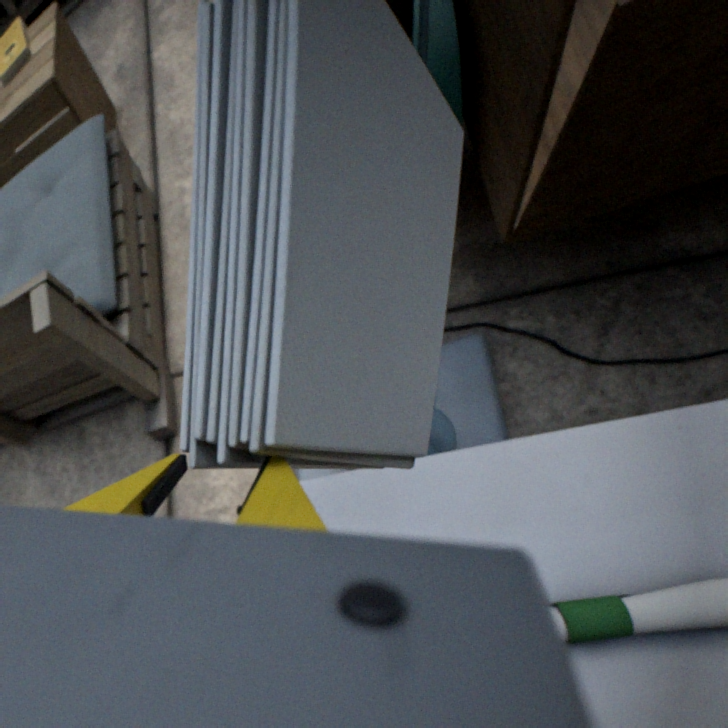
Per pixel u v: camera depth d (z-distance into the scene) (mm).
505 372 872
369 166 104
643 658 303
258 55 89
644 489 312
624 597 304
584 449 336
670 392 718
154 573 56
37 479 1680
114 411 1492
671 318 723
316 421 108
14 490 1752
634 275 758
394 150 110
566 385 810
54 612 55
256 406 100
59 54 1313
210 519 1239
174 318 1387
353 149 98
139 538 65
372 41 96
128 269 1183
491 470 372
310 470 1020
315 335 101
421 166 122
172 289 1404
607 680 313
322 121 89
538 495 351
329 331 104
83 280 1127
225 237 103
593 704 317
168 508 1325
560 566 338
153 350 1268
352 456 131
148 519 69
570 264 819
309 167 89
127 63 1651
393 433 139
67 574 61
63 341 897
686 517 296
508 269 882
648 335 741
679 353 713
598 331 786
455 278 941
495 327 885
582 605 313
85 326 946
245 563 54
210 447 123
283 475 102
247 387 102
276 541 56
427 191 127
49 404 1473
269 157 92
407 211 120
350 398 117
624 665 309
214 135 100
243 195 95
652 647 300
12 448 1789
